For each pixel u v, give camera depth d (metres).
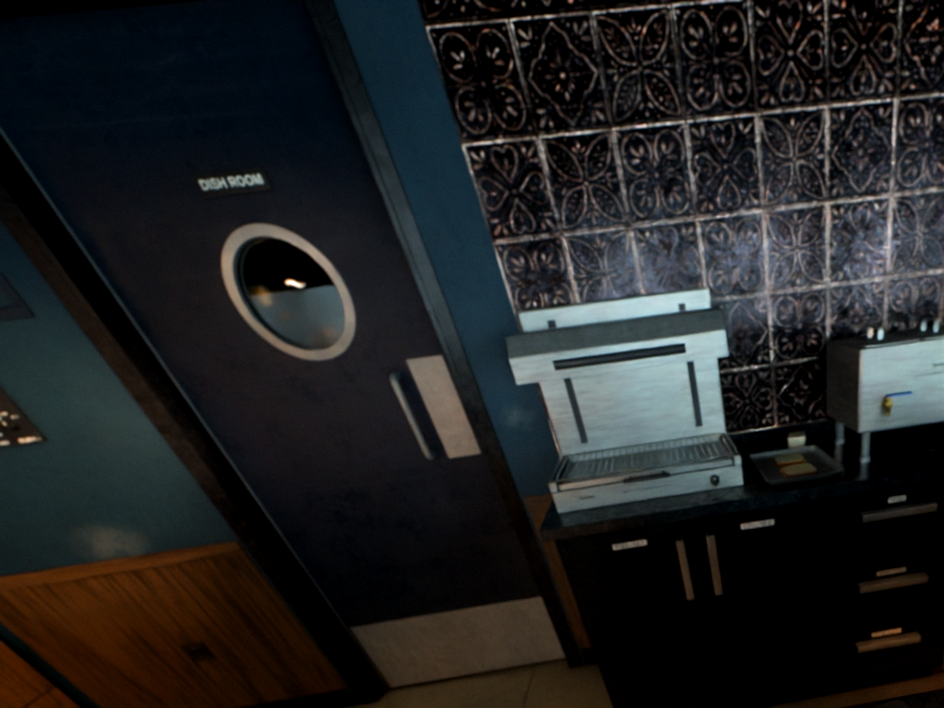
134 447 1.725
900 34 1.446
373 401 1.819
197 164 1.432
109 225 1.473
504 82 1.384
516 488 1.992
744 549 1.632
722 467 1.577
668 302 1.583
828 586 1.762
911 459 1.652
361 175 1.493
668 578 1.650
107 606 2.008
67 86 1.320
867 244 1.715
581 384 1.675
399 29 1.302
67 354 1.563
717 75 1.436
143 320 1.602
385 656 2.410
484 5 1.302
